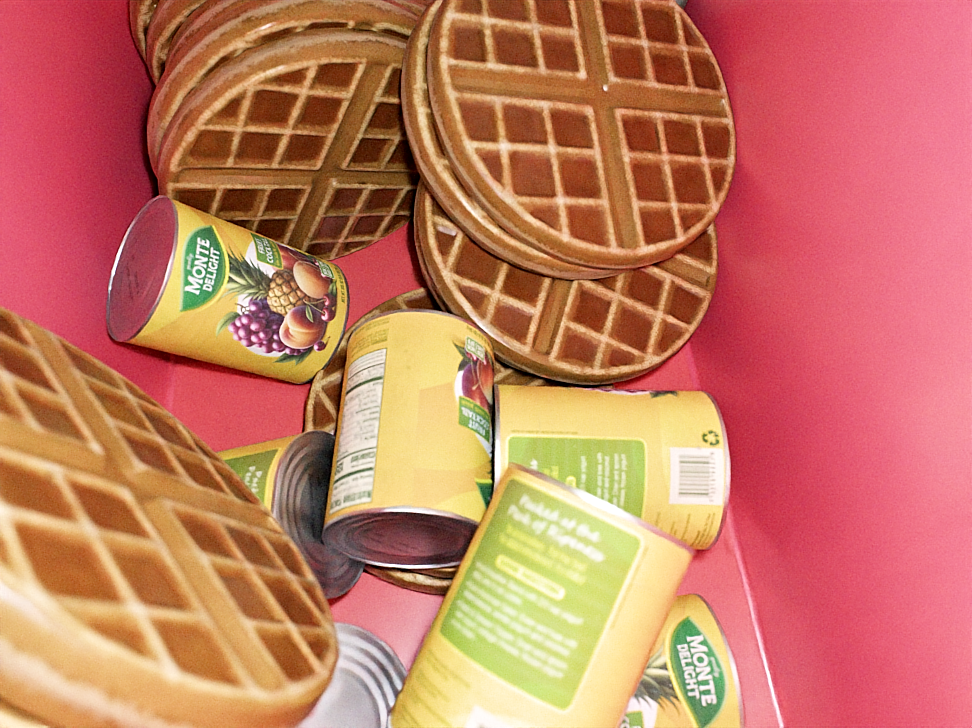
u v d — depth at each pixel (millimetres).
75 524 173
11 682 138
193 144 348
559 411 320
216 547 231
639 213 357
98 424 238
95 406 244
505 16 350
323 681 209
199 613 185
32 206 325
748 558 397
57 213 344
